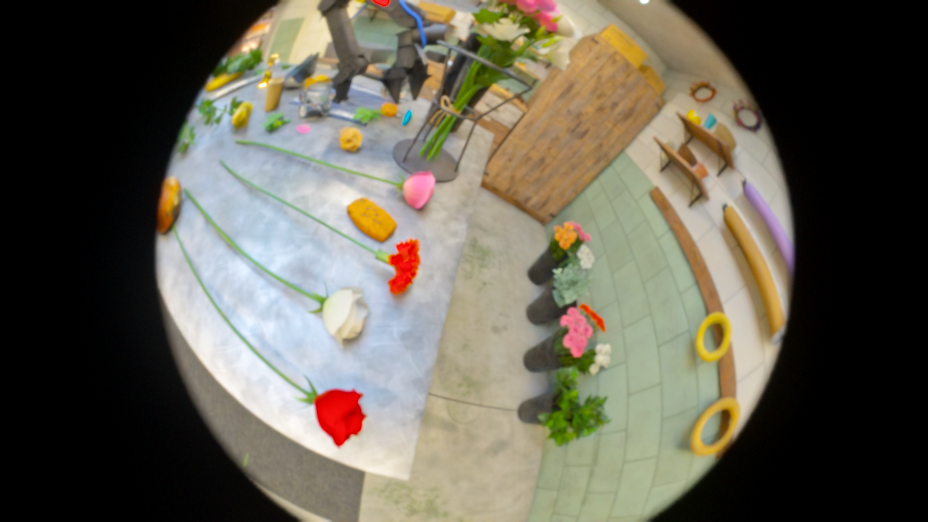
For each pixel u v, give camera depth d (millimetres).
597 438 772
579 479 638
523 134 1744
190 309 75
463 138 603
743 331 331
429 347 250
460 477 735
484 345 1309
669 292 868
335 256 247
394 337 235
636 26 756
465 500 630
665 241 1004
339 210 283
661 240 1037
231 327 109
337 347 194
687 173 832
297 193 255
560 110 1517
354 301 191
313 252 232
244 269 162
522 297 1689
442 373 1088
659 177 1161
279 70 391
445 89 474
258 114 262
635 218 1303
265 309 162
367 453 139
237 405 347
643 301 1017
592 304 1390
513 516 593
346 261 253
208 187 142
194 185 114
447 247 349
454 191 436
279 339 158
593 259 1535
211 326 97
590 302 1413
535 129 1690
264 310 161
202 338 78
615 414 789
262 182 223
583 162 1811
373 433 158
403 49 334
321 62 1191
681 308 756
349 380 181
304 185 268
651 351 819
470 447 882
